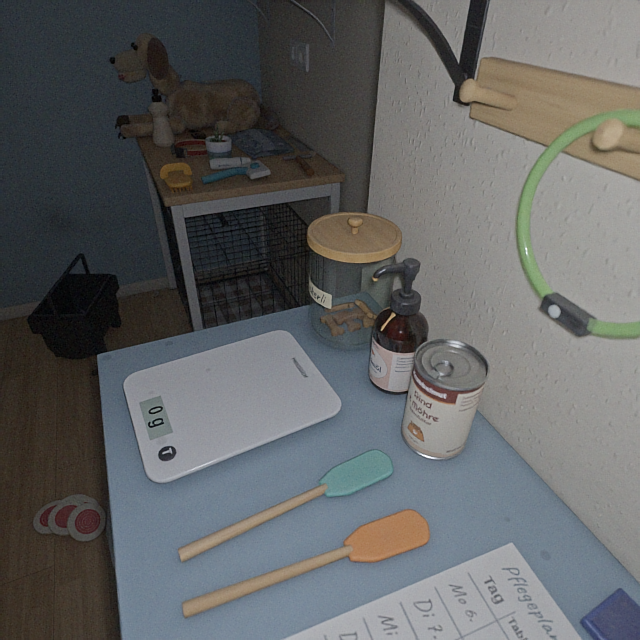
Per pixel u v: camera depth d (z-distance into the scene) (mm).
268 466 481
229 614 370
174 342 637
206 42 1793
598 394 396
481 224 478
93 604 1155
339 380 585
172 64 1788
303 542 418
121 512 437
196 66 1825
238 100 1684
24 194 1830
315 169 1444
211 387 545
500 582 394
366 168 1307
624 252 346
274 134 1670
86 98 1737
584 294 385
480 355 465
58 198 1888
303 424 504
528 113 375
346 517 438
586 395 407
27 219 1885
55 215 1919
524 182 415
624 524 403
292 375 564
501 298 476
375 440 511
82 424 1606
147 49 1518
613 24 316
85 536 1266
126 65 1553
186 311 2088
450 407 442
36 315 1707
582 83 328
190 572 395
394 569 401
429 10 476
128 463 480
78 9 1586
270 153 1538
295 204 1914
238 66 1886
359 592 385
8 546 1266
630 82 315
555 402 442
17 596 1167
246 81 1757
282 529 427
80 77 1694
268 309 2149
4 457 1492
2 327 2023
